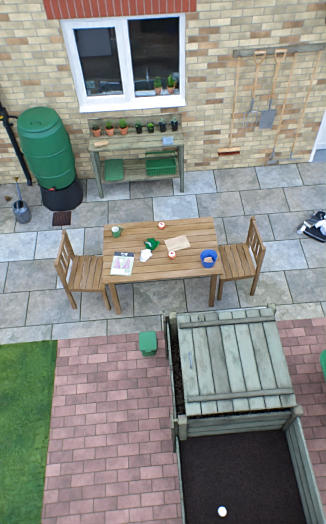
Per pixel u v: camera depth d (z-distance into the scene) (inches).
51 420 161.21
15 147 212.64
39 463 152.66
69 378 170.47
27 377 171.01
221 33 179.29
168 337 147.07
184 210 222.10
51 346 178.25
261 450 140.56
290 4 172.85
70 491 147.44
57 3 165.20
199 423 131.07
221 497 133.10
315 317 184.33
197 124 214.25
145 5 168.09
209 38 180.37
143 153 226.37
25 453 154.69
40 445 156.10
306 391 165.76
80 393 166.96
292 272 198.13
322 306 187.40
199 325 143.36
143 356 175.23
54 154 193.36
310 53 189.80
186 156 230.38
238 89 200.56
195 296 191.51
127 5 167.59
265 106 209.40
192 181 234.48
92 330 182.62
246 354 138.13
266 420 134.56
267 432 143.80
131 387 167.81
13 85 190.09
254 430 143.79
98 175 214.75
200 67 190.20
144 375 170.57
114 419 160.90
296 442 132.25
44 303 190.89
